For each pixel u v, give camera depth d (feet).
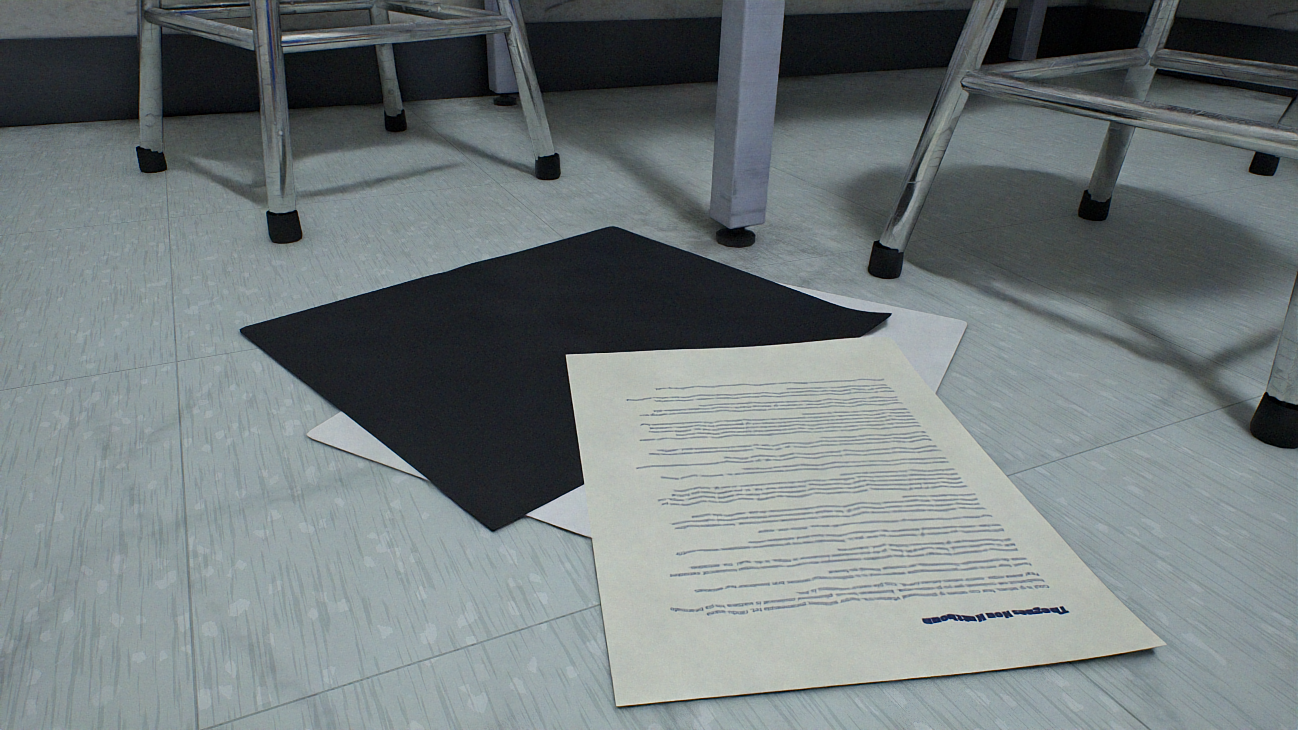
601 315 2.027
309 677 1.081
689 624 1.167
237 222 2.572
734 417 1.639
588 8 4.362
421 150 3.357
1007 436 1.618
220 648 1.119
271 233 2.415
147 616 1.165
